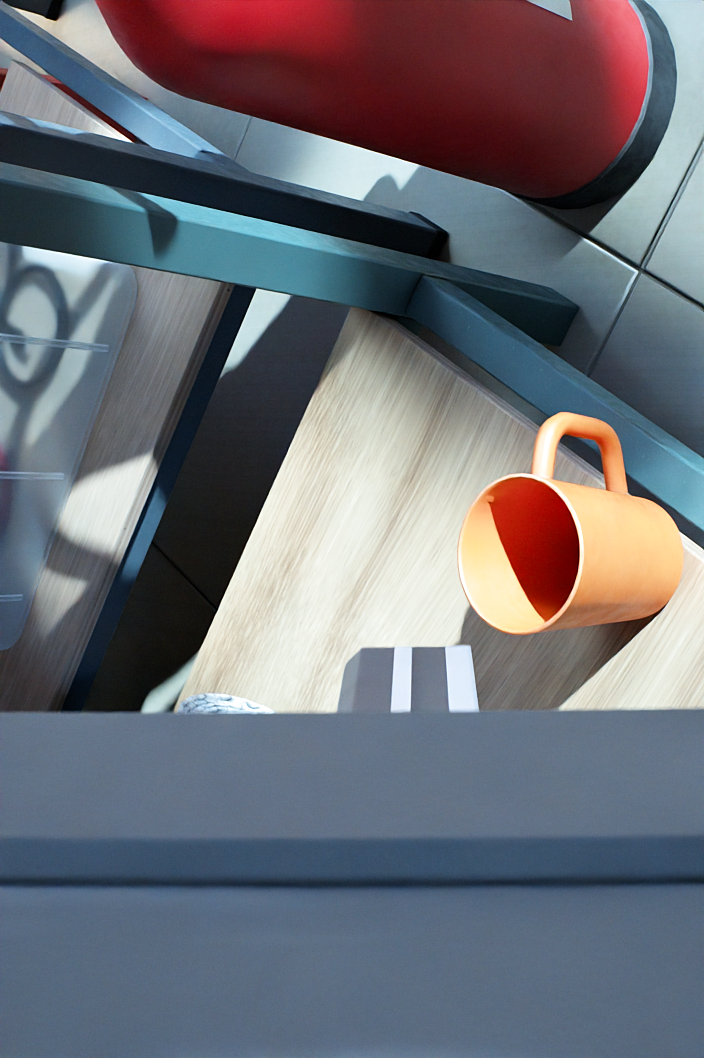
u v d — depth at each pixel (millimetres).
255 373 1235
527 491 736
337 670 922
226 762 117
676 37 966
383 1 783
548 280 1034
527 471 827
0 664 1161
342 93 811
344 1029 88
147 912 101
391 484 896
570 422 726
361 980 93
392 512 895
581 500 702
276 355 1219
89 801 112
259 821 108
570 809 108
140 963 96
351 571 916
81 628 1091
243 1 741
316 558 937
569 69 891
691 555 754
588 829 105
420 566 878
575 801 109
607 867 103
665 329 968
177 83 789
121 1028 89
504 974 93
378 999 91
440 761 116
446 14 814
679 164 963
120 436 1065
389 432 898
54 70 1158
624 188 992
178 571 1298
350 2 769
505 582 750
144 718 126
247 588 980
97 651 1123
